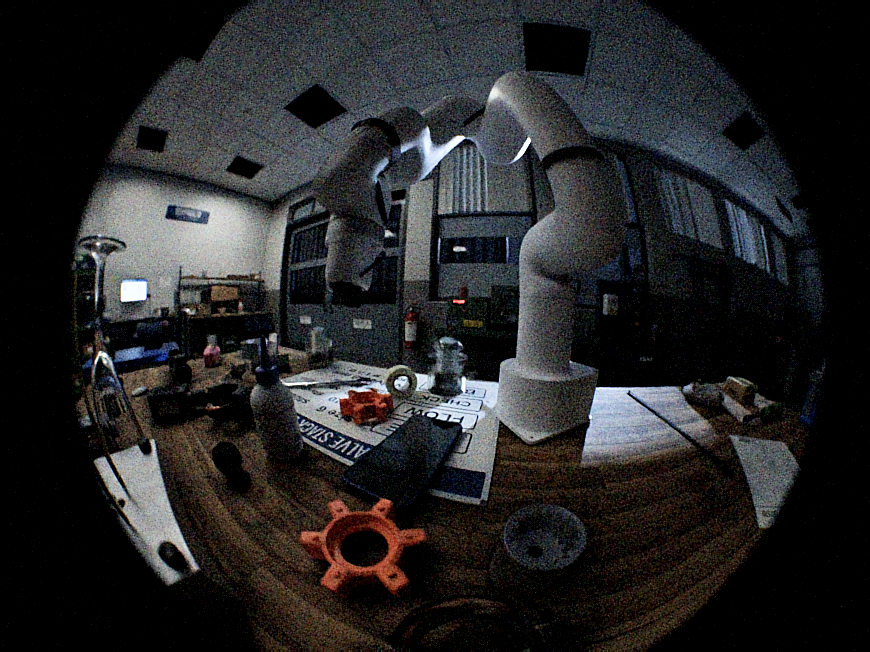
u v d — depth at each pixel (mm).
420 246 2255
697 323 1137
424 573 73
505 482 163
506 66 875
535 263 252
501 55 757
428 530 111
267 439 143
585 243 160
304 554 66
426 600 53
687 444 133
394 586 51
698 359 1381
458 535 107
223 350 2202
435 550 93
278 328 3150
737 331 1062
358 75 931
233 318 2669
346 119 1521
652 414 233
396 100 1360
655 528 61
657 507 79
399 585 52
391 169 229
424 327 2319
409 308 2238
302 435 202
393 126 164
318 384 352
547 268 241
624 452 170
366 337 2706
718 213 1028
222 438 142
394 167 224
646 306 1538
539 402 236
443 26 490
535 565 51
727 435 97
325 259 2833
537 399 236
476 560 84
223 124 742
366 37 513
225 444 108
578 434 229
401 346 2422
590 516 103
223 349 2201
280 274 3041
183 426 117
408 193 2244
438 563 82
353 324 2752
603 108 1015
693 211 1236
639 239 1656
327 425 236
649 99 579
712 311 1262
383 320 2608
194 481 66
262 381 150
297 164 2133
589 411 271
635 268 1325
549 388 231
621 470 144
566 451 199
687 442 137
